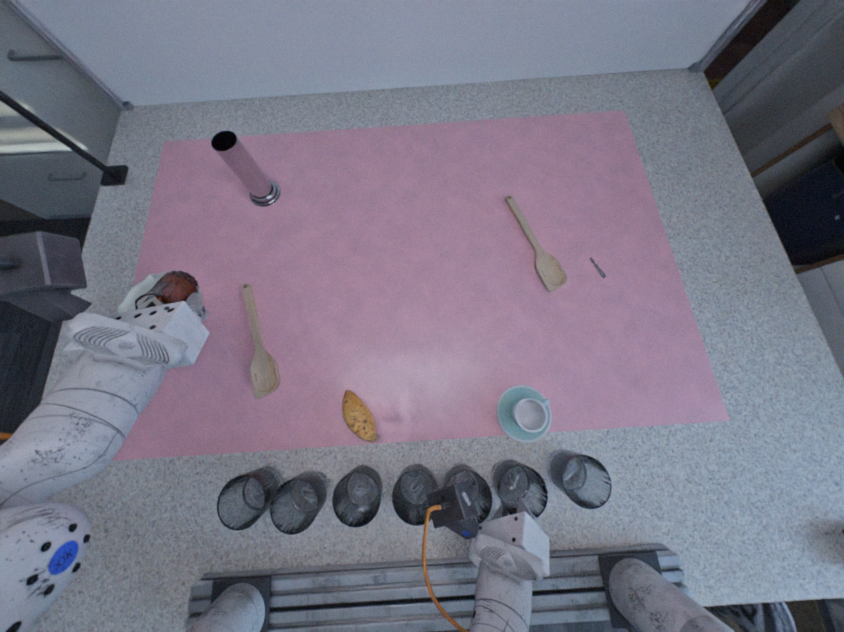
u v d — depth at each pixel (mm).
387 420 646
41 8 683
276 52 801
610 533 581
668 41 836
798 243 886
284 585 535
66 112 1091
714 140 836
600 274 726
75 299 280
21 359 1501
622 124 857
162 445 642
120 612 562
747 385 652
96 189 1498
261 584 532
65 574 205
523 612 385
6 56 908
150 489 620
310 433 642
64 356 702
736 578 557
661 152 829
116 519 606
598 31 801
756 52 1057
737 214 770
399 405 655
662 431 630
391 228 778
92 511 610
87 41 750
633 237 756
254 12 715
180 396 670
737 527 579
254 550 585
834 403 638
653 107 874
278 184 820
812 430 624
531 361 675
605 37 816
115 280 755
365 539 587
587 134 850
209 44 773
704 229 760
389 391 663
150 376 315
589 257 744
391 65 851
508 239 762
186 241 780
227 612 466
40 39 868
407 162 836
